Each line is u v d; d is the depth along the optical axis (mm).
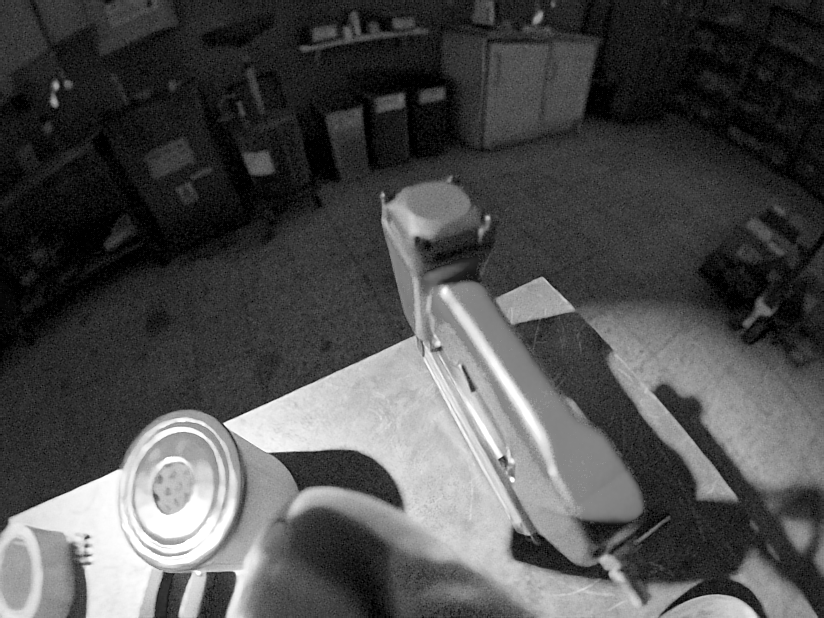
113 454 991
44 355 1286
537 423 142
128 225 1491
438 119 2136
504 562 215
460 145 2483
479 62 1882
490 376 163
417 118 2063
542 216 1865
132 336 1376
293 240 1775
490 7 1742
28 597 124
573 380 311
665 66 2596
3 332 1311
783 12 1727
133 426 1079
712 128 3450
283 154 1612
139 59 1191
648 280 1544
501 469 225
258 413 293
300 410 297
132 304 1519
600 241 1730
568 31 2203
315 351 1322
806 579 588
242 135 1462
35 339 1362
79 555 179
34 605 106
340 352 1319
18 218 1208
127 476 155
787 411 1037
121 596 167
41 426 1011
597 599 189
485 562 216
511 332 172
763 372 1174
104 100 1204
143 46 1153
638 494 119
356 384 314
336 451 273
